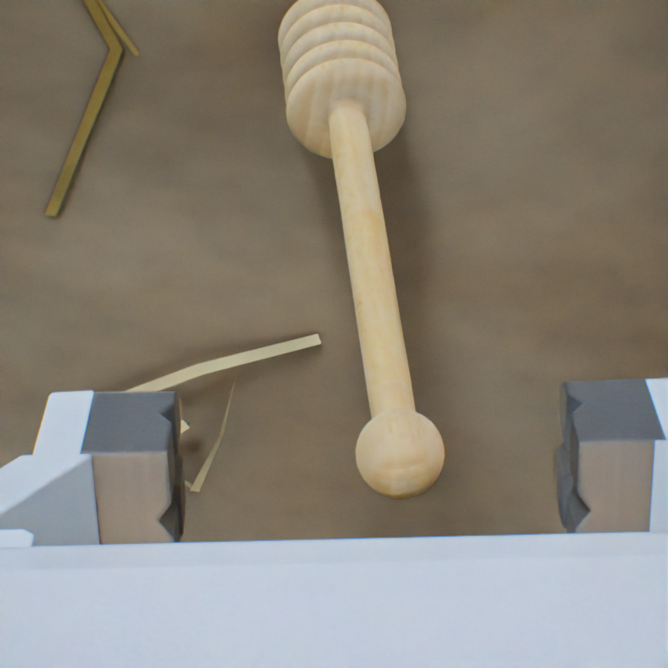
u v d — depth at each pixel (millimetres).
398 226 365
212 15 329
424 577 159
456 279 376
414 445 252
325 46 313
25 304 370
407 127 349
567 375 397
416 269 373
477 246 371
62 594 158
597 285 381
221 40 332
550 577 159
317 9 322
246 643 152
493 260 373
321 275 372
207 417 396
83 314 374
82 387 387
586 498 202
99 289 369
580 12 335
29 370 383
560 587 158
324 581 159
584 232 371
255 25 331
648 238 373
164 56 334
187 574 160
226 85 339
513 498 423
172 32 330
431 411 401
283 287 373
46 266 364
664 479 198
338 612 155
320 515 421
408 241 368
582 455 200
